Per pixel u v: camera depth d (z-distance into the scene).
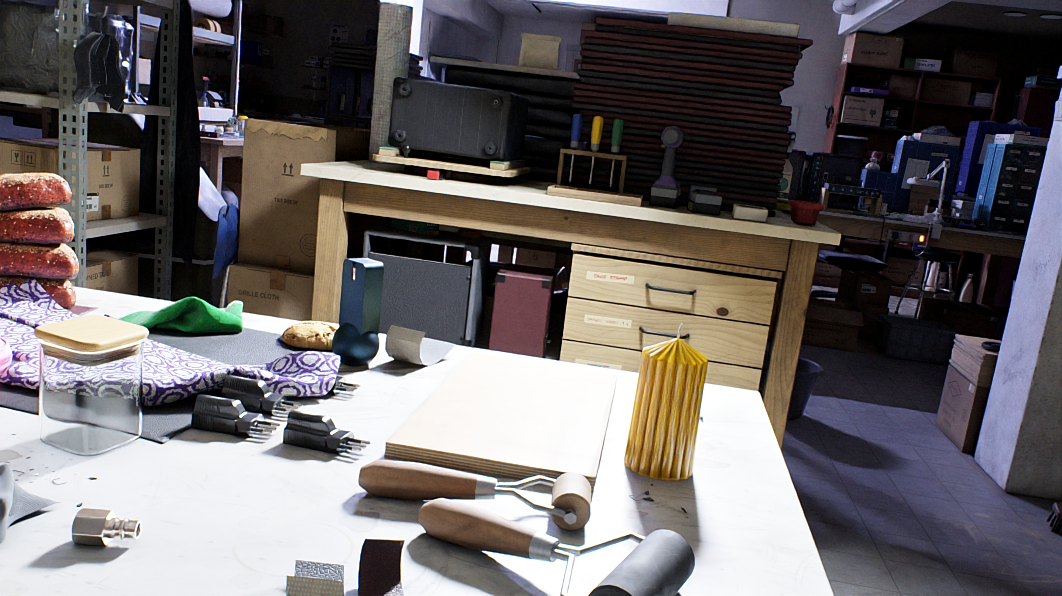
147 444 0.743
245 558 0.580
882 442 3.716
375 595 0.553
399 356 1.060
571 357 2.409
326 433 0.772
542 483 0.718
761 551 0.680
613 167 2.454
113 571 0.546
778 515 0.752
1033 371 3.195
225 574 0.558
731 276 2.301
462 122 2.409
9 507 0.571
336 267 2.452
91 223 3.112
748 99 2.428
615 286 2.353
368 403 0.912
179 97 3.428
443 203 2.381
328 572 0.559
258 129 2.726
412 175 2.431
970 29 7.639
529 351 2.448
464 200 2.370
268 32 12.899
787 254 2.268
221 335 1.095
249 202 2.779
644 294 2.345
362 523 0.648
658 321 2.353
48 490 0.641
